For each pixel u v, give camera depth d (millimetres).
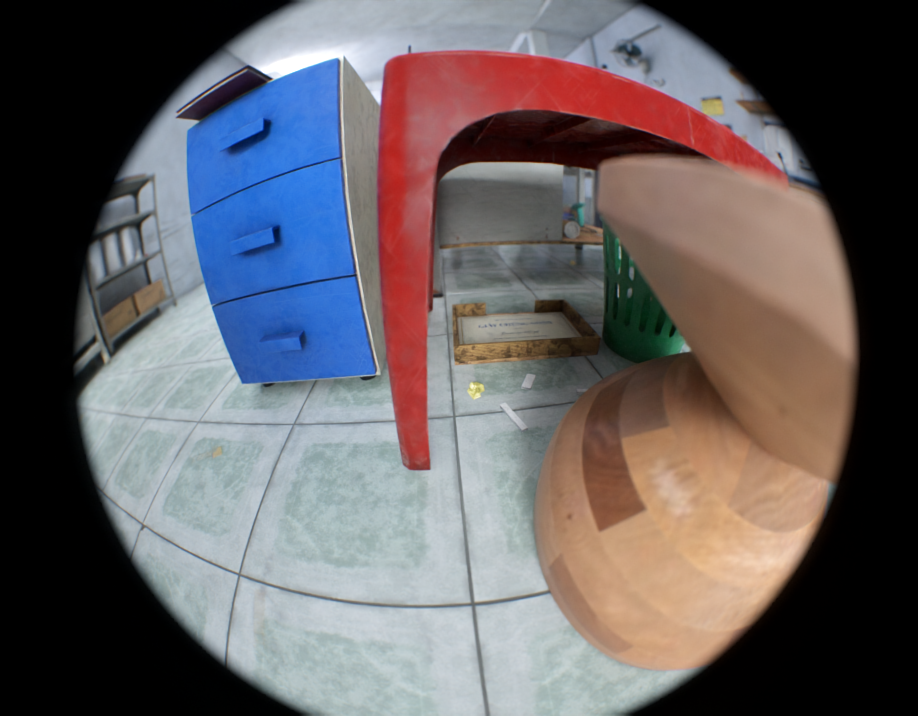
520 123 439
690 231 68
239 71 162
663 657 91
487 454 403
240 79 178
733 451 142
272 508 306
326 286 427
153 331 1109
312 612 191
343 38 2057
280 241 376
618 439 235
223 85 166
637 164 87
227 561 214
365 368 513
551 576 209
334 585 227
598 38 2014
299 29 1453
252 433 432
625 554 163
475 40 2988
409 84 177
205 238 339
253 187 319
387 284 270
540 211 901
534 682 132
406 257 256
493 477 367
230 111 228
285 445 414
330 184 345
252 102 234
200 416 461
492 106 194
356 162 395
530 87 184
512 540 285
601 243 984
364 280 468
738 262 52
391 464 391
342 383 568
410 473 378
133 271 1220
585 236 1105
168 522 222
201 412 473
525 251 1612
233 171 293
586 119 320
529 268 1266
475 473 375
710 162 383
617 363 581
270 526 280
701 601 100
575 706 94
